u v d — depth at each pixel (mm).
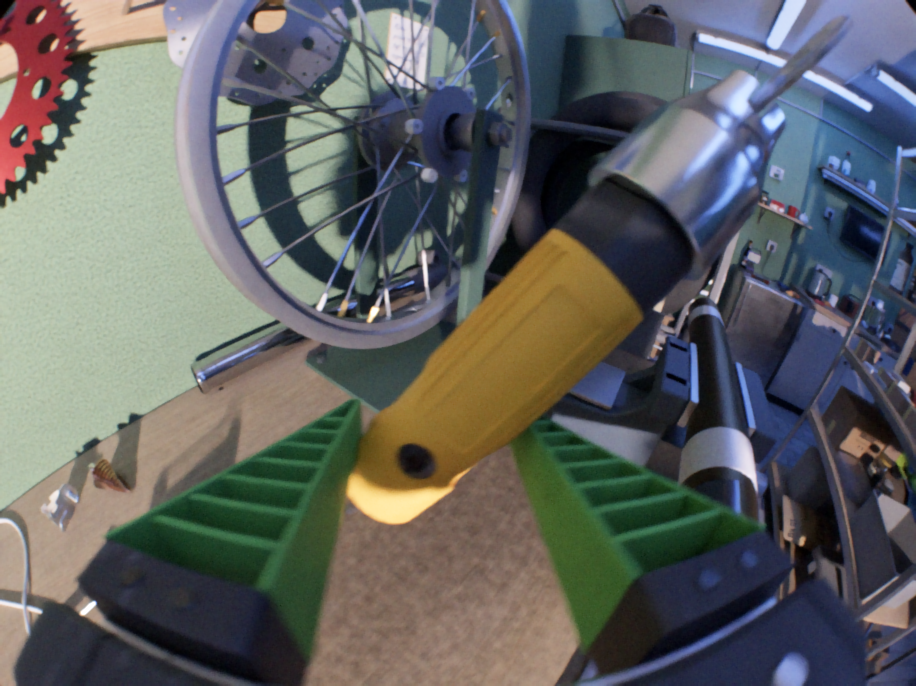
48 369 206
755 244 2069
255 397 421
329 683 162
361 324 405
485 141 312
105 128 180
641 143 73
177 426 349
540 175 828
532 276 89
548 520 84
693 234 70
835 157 1209
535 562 273
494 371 92
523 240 918
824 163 1360
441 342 572
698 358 302
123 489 241
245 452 341
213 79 150
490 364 93
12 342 151
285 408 412
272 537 58
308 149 438
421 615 224
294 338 499
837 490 681
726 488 146
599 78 931
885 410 534
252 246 433
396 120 343
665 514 67
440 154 341
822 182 1445
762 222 1956
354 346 387
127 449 295
